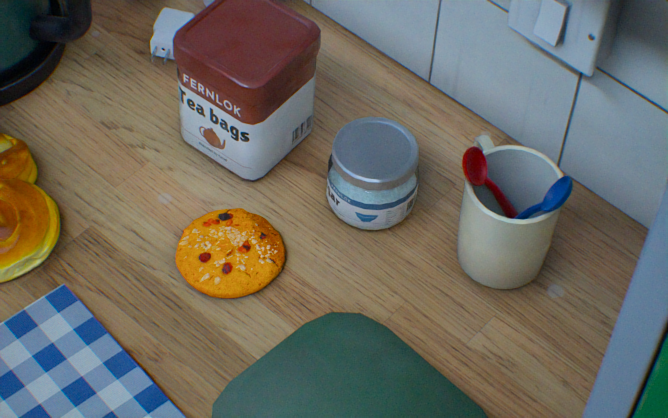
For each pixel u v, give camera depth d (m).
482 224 1.125
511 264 1.150
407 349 0.972
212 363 1.127
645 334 0.564
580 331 1.161
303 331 0.977
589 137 1.213
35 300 1.156
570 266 1.203
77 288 1.166
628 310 0.563
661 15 1.070
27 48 1.279
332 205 1.216
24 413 1.067
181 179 1.243
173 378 1.116
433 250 1.207
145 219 1.214
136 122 1.282
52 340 1.110
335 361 0.956
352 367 0.954
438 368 1.133
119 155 1.257
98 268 1.179
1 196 1.161
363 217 1.197
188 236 1.186
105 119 1.283
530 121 1.256
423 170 1.262
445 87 1.313
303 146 1.273
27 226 1.148
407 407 0.936
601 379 0.604
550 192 1.125
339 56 1.346
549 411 1.112
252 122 1.180
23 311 1.125
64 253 1.187
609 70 1.147
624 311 0.565
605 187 1.237
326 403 0.935
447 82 1.307
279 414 0.929
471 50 1.255
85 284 1.169
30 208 1.157
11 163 1.187
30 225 1.149
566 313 1.172
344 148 1.185
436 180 1.255
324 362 0.955
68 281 1.170
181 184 1.240
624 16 1.099
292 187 1.243
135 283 1.172
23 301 1.155
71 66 1.323
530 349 1.148
